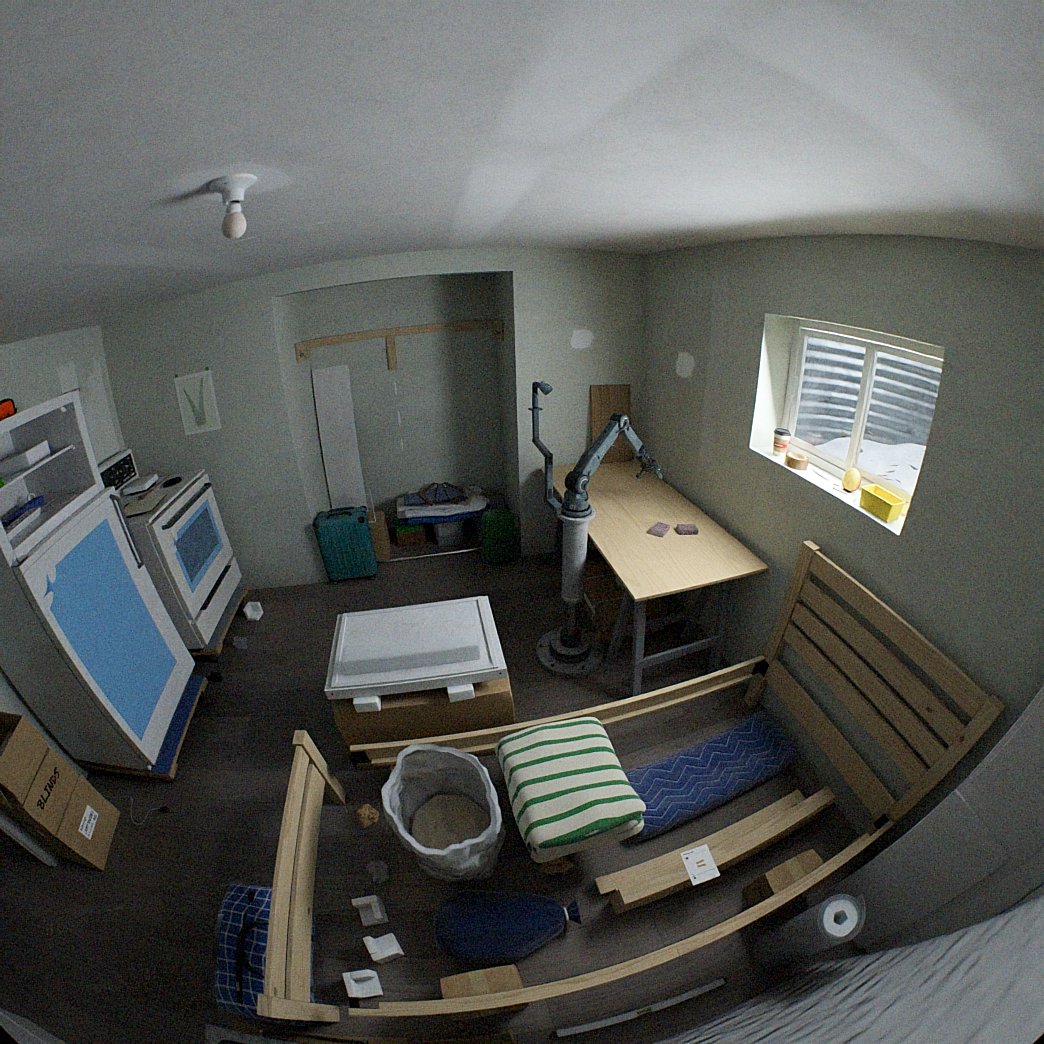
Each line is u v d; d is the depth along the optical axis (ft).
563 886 4.016
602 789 3.969
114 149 0.973
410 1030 2.216
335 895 3.694
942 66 0.463
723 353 6.488
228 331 6.984
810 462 5.719
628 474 9.294
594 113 1.827
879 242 3.110
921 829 2.356
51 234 1.375
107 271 2.847
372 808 4.814
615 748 5.928
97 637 3.770
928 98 0.703
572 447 9.923
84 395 5.638
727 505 7.064
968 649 2.726
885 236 3.002
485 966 3.055
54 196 0.999
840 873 3.377
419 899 3.811
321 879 3.862
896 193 1.885
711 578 5.788
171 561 6.030
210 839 3.966
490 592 9.628
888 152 1.362
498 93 1.584
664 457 9.056
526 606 9.161
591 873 4.156
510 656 7.836
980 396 2.461
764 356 5.628
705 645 6.754
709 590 7.058
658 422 9.086
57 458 3.939
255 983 1.858
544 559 10.790
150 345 6.524
